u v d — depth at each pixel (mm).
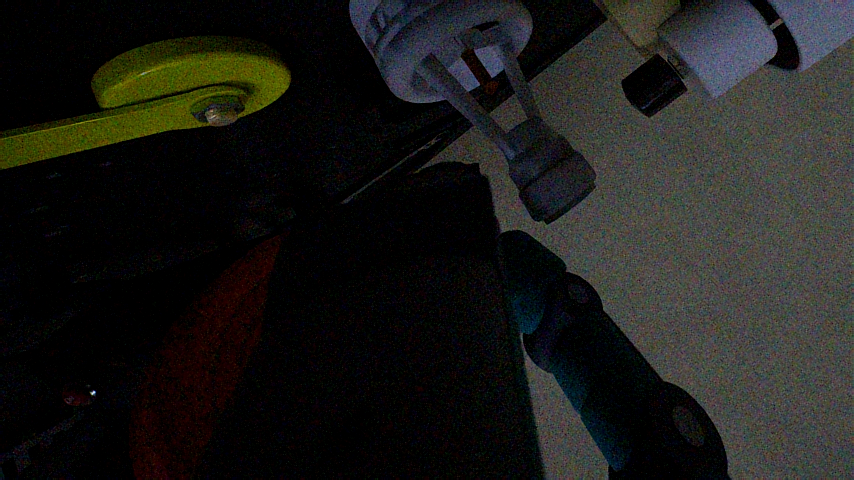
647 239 372
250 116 170
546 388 381
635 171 381
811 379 332
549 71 410
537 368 385
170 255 234
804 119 351
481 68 120
